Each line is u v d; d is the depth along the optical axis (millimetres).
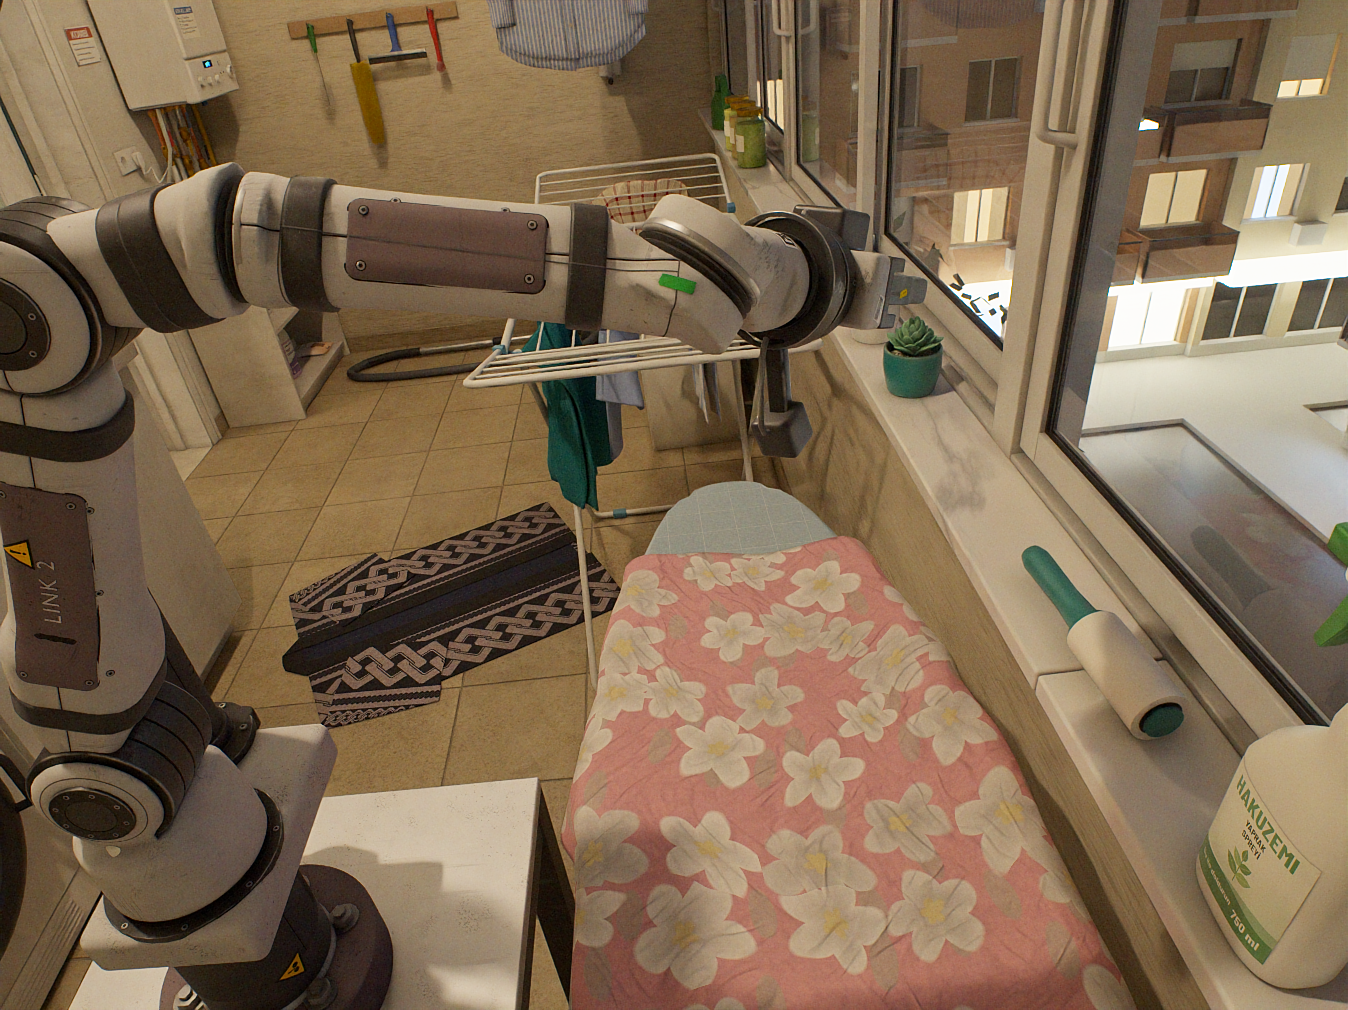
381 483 3066
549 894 874
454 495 2947
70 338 324
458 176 3783
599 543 2622
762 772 756
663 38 3525
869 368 1268
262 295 332
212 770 546
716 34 3442
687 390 2948
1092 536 869
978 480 987
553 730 1996
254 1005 583
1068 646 732
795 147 2204
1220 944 517
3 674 1493
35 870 1532
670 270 337
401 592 2500
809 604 942
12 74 2643
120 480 390
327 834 783
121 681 435
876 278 427
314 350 3992
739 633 913
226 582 2308
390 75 3532
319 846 773
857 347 1337
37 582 395
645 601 966
